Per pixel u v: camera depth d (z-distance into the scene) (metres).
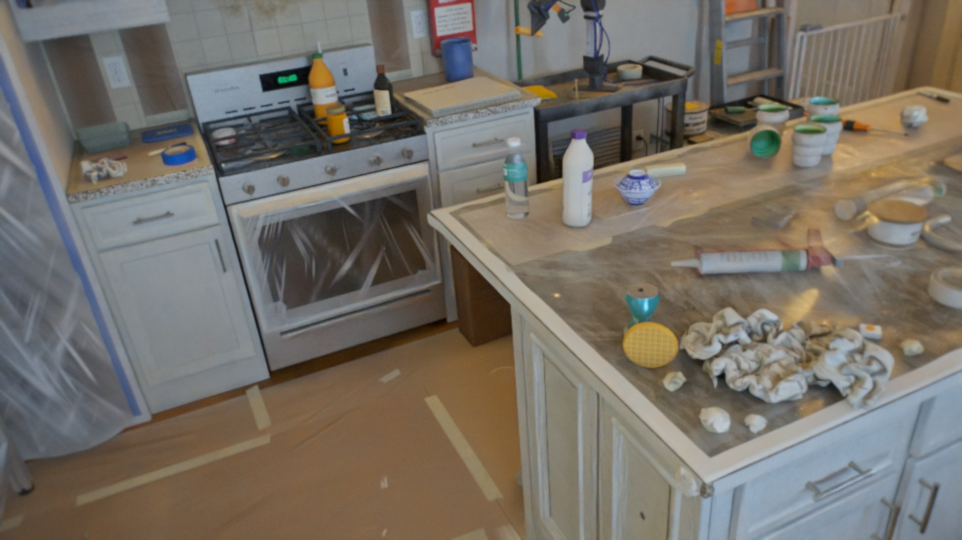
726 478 1.063
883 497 1.351
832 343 1.210
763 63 3.925
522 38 3.407
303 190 2.588
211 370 2.778
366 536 2.167
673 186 1.985
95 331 2.480
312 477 2.398
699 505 1.160
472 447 2.465
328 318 2.861
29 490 2.428
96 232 2.374
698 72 3.918
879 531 1.407
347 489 2.339
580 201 1.768
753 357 1.258
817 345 1.274
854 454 1.241
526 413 1.808
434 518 2.207
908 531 1.463
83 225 2.370
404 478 2.363
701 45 3.851
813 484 1.226
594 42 3.085
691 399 1.215
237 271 2.655
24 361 2.349
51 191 2.255
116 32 2.706
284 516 2.260
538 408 1.711
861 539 1.398
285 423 2.646
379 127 2.655
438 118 2.702
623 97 3.084
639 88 3.101
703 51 3.873
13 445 2.368
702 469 1.075
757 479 1.144
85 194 2.305
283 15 2.922
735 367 1.214
